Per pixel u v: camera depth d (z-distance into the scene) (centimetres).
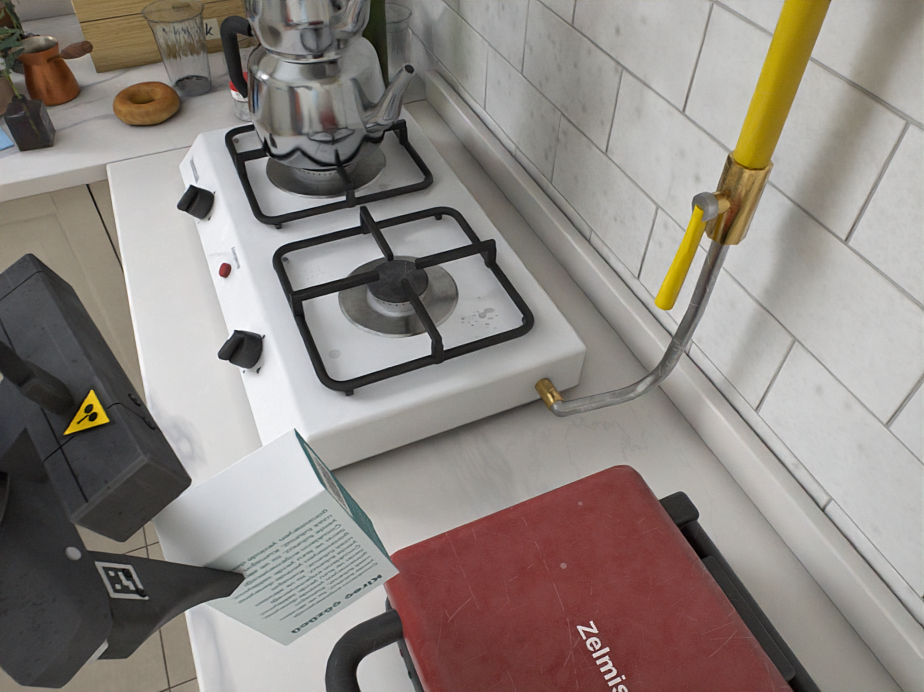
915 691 54.6
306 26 72.6
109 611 24.2
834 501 61.0
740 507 67.4
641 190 74.5
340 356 69.4
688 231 55.5
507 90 96.1
